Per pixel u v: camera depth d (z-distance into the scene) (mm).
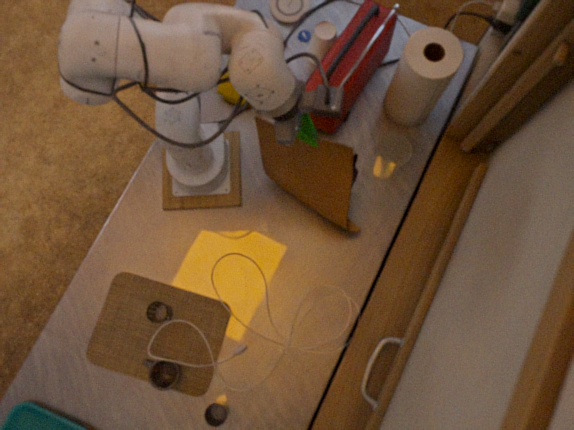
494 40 1229
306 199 1023
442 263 971
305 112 766
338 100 730
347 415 968
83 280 1080
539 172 700
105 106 2162
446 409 628
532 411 240
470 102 942
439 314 863
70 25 592
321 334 1044
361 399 974
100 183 2078
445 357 725
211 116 1166
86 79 655
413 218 1059
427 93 991
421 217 1059
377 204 1109
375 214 1103
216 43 659
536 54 751
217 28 672
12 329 1942
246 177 1129
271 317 1054
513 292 593
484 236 817
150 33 617
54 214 2050
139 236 1101
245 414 1009
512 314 567
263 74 659
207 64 641
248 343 1042
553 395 242
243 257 1086
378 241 1089
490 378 545
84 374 1033
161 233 1102
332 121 1069
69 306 1067
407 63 945
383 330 1005
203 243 1095
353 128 1153
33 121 2151
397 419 816
